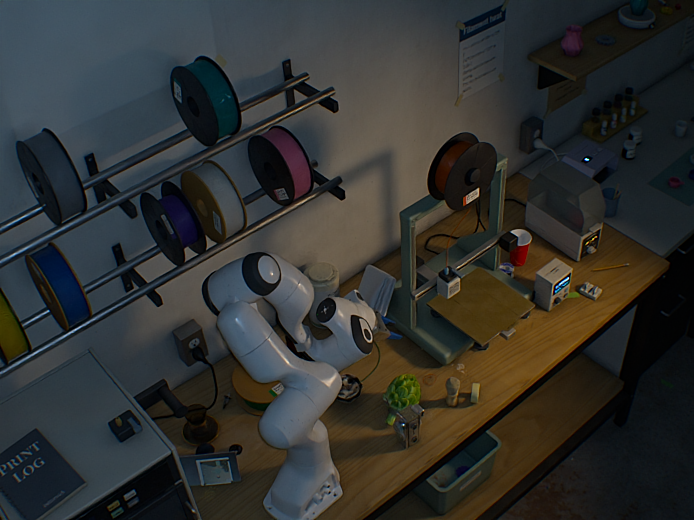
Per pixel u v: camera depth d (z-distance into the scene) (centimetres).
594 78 330.1
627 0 318.8
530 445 312.6
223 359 263.9
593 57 288.7
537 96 309.2
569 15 297.6
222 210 205.6
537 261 287.4
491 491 299.2
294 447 208.0
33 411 193.7
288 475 219.2
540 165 326.7
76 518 174.0
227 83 190.2
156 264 227.7
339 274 283.1
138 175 209.2
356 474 230.0
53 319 213.1
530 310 270.9
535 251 291.1
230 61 210.6
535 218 293.3
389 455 234.0
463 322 255.3
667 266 282.7
